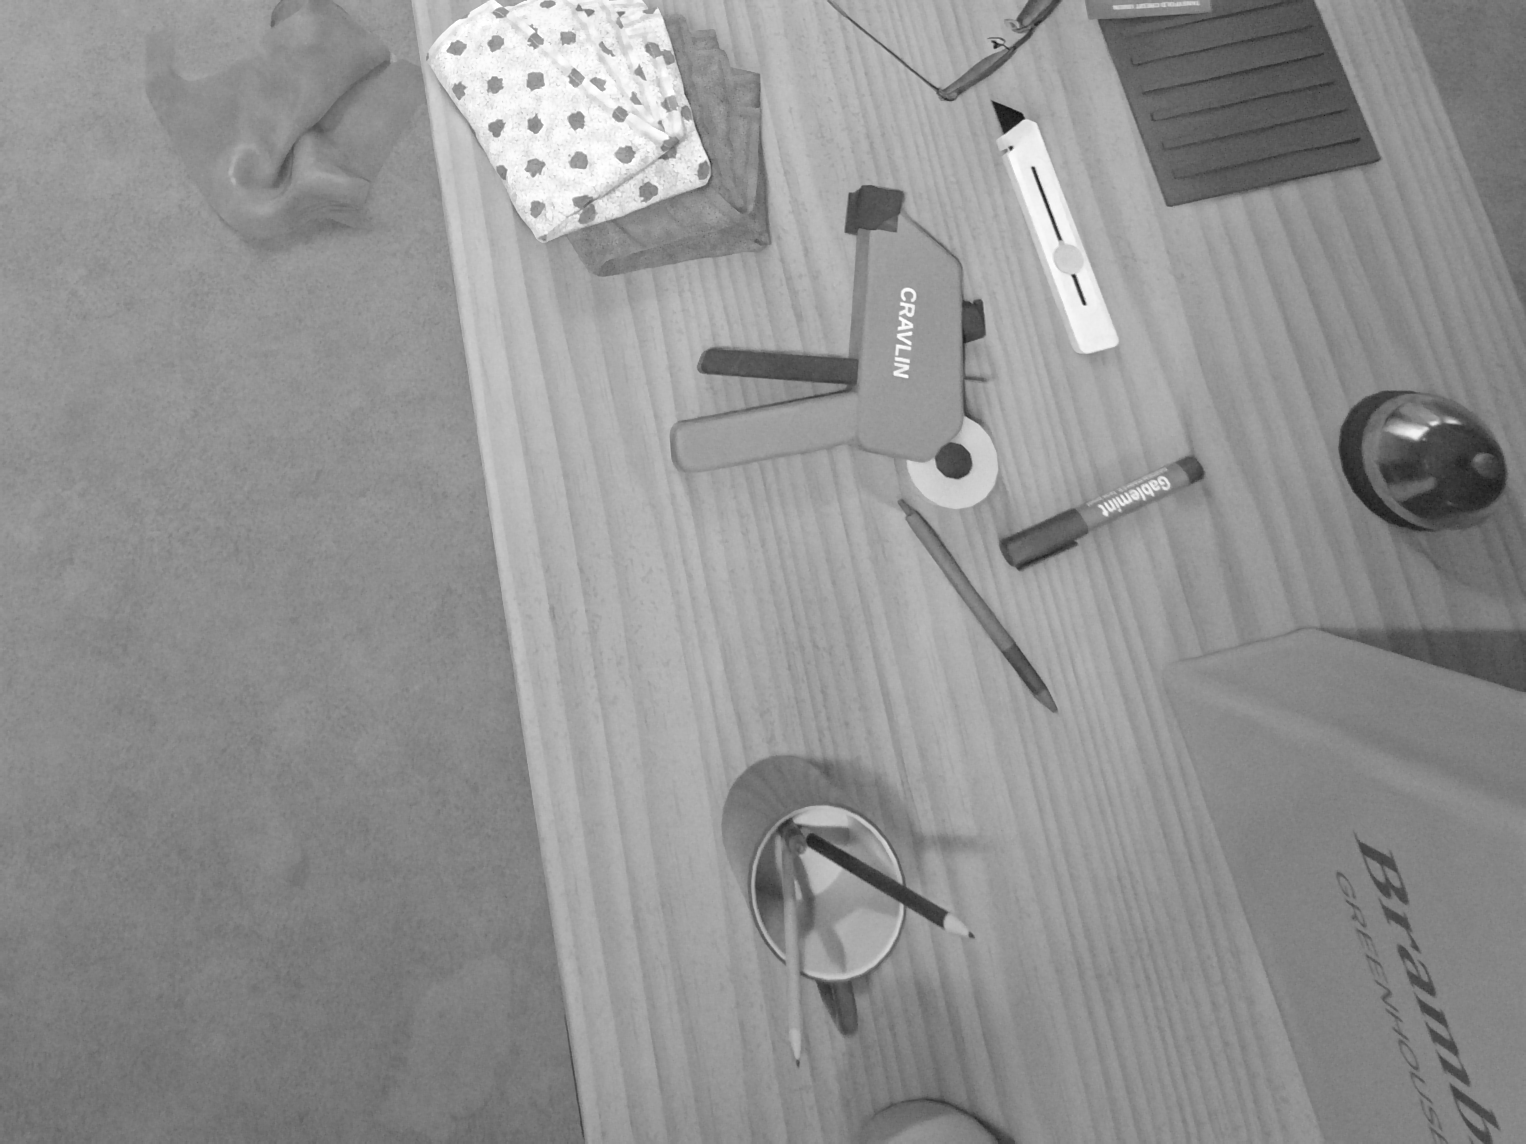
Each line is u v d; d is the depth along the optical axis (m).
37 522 1.662
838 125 0.862
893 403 0.778
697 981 0.723
